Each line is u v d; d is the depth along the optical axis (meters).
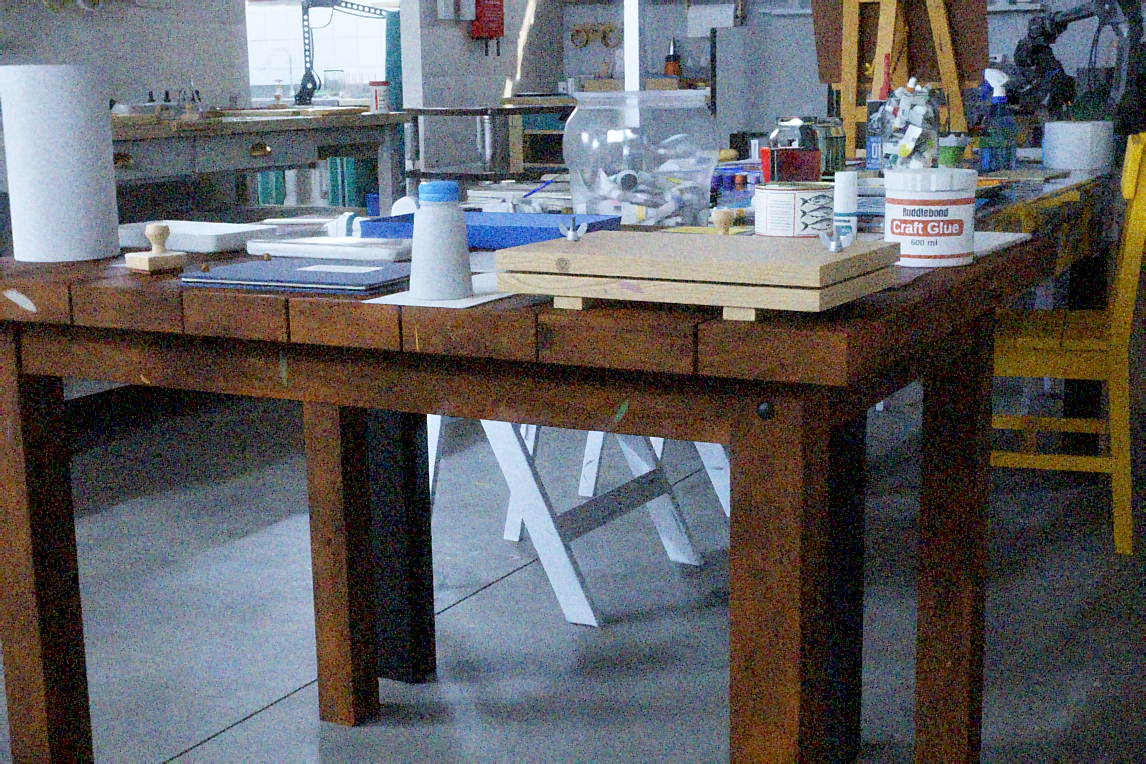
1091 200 3.640
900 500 3.731
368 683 2.505
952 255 1.681
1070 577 3.148
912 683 2.620
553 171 5.601
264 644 2.856
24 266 1.854
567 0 7.504
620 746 2.396
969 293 1.603
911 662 2.713
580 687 2.629
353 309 1.510
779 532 1.402
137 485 4.000
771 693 1.435
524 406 1.516
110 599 3.121
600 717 2.505
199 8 5.659
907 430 4.451
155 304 1.629
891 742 2.392
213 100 5.756
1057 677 2.635
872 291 1.415
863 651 2.768
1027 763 2.312
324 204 8.670
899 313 1.397
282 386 1.655
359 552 2.456
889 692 2.584
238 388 1.684
